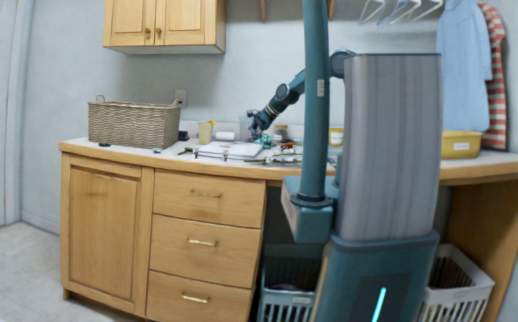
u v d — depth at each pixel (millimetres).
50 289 1331
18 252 1673
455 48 1008
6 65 2187
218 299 957
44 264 1581
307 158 516
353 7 1478
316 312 416
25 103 2329
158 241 1102
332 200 486
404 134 413
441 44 1142
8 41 2210
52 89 2232
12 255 1621
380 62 448
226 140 1592
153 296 1062
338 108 1440
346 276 388
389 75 439
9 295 1211
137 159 1189
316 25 542
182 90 1819
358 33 1449
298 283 1321
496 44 788
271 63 1633
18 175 2226
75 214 1278
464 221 889
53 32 2312
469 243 799
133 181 1196
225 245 996
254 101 1640
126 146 1368
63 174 1334
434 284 892
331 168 920
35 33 2393
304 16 569
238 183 1023
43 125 2220
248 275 936
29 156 2237
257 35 1689
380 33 1394
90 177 1276
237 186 1022
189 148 1382
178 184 1113
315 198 487
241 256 963
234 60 1723
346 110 498
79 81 2141
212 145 1313
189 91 1805
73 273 1234
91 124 1445
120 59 2031
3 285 1287
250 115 977
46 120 2215
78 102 2118
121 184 1211
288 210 582
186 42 1516
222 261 987
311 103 529
